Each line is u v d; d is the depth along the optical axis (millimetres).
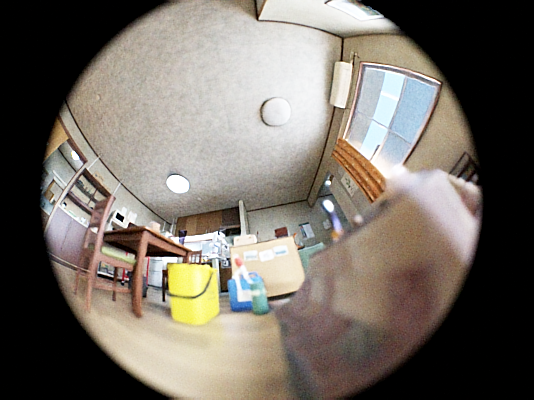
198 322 435
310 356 122
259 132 1902
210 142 1862
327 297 391
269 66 1011
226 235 3450
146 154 1594
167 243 875
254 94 1351
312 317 373
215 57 781
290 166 2681
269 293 994
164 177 2160
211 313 581
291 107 1585
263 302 686
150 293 1037
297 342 208
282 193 3480
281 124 1775
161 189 2398
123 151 1299
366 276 214
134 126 1094
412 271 83
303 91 1356
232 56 821
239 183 2840
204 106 1338
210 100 1290
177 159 1933
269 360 147
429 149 355
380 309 118
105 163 1211
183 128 1511
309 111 1655
